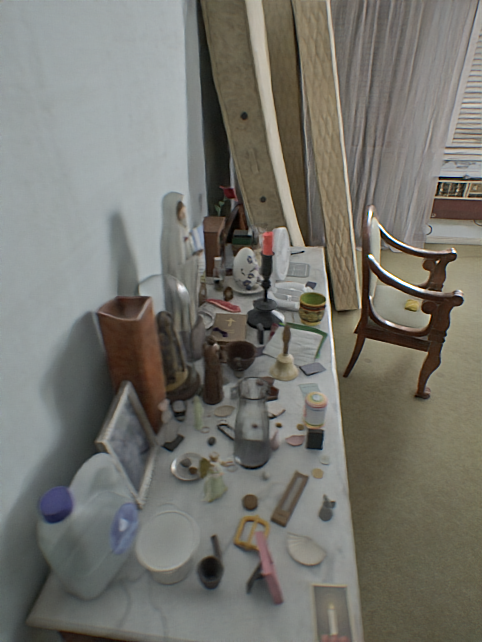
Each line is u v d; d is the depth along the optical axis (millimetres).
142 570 718
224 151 2253
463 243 4020
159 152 1192
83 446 845
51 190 675
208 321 1390
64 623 652
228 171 2430
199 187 1719
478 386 2303
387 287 2430
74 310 774
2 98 551
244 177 1799
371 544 1562
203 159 1759
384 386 2305
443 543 1564
